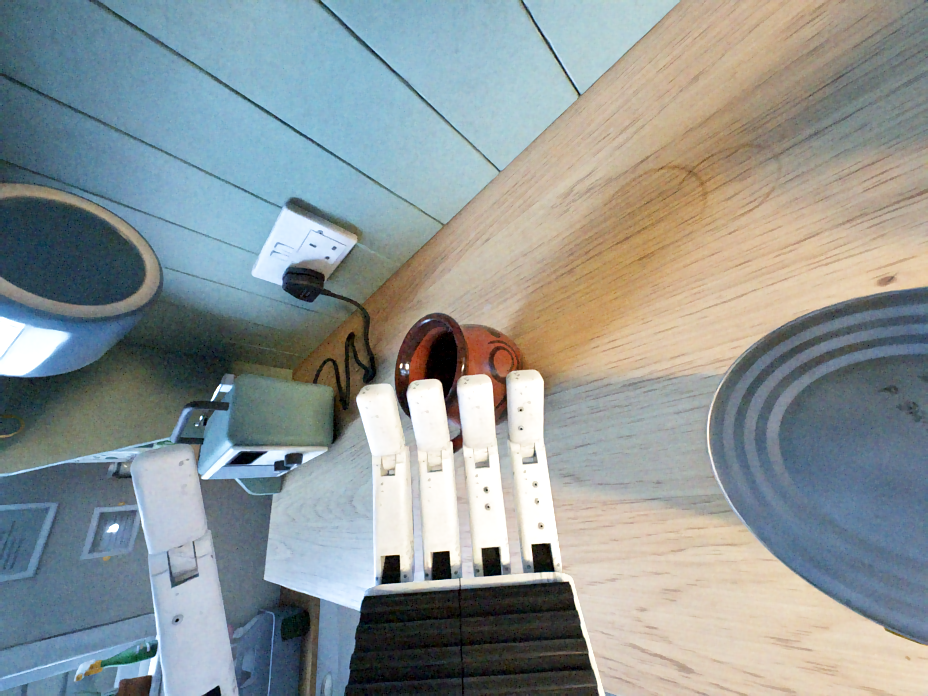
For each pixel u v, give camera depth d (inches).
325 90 10.21
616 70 10.34
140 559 53.25
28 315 5.86
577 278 9.90
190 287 18.01
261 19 8.59
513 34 9.44
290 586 20.99
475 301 13.15
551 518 4.96
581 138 10.83
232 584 60.01
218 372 25.88
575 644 3.71
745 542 6.12
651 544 7.20
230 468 19.49
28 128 10.26
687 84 8.60
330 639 53.39
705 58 8.39
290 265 16.71
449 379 11.41
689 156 8.19
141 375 22.57
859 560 2.81
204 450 20.64
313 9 8.53
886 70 5.96
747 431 3.49
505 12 8.99
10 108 9.74
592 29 9.53
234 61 9.32
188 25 8.54
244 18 8.54
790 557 3.10
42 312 5.93
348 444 18.90
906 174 5.55
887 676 4.75
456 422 9.07
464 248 14.39
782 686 5.45
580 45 9.85
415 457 14.03
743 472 3.46
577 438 8.91
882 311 2.98
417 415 4.89
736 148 7.47
